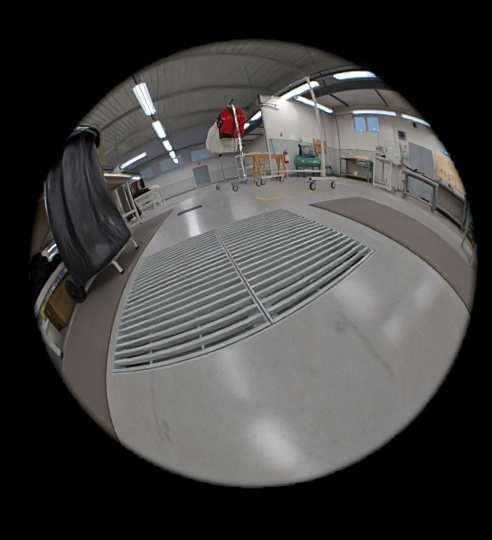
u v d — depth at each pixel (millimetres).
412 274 221
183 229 795
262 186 1965
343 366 143
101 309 294
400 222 483
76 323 210
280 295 294
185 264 458
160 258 543
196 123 7120
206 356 197
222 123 1362
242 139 7792
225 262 437
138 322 280
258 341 213
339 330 195
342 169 3971
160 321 283
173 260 504
